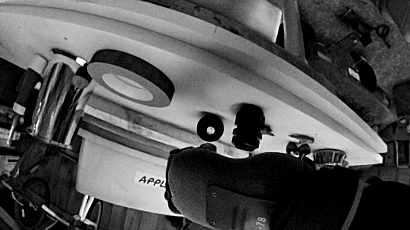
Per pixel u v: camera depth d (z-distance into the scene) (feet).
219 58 0.499
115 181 1.413
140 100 0.796
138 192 1.513
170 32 0.450
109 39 0.442
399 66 2.314
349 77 1.970
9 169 3.341
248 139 0.578
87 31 0.413
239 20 1.132
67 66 0.583
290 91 0.564
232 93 0.595
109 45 0.477
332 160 0.884
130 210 5.652
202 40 0.453
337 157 0.862
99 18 0.409
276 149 1.345
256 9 1.194
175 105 0.920
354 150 0.791
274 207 0.211
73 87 0.615
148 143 1.559
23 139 4.595
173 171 0.325
